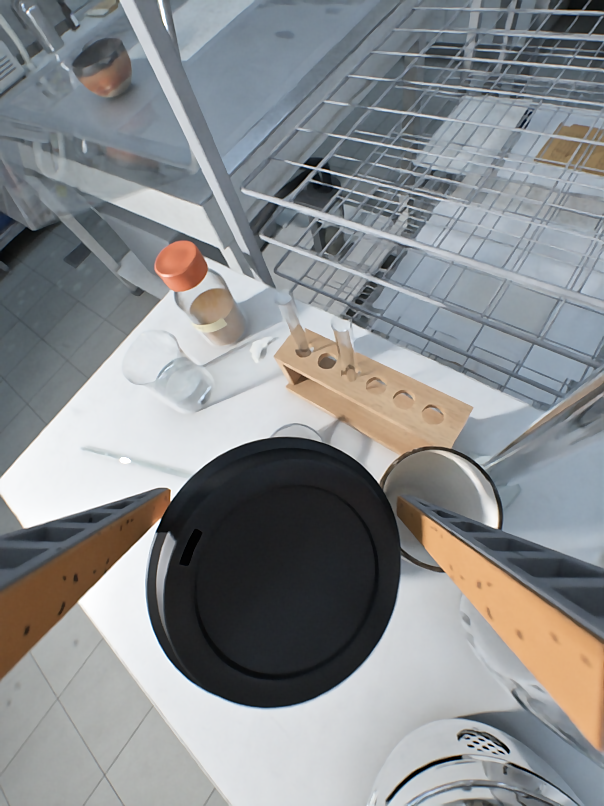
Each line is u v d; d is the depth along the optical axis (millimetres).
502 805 170
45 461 475
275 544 100
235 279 533
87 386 513
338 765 281
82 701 1125
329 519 105
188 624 89
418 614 311
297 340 369
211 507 93
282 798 280
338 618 102
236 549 98
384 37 586
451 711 279
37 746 1100
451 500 292
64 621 1246
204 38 892
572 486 323
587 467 327
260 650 96
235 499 95
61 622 1247
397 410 314
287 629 99
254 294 512
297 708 303
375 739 283
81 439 476
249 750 298
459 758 216
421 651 299
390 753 277
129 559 392
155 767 1009
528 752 232
